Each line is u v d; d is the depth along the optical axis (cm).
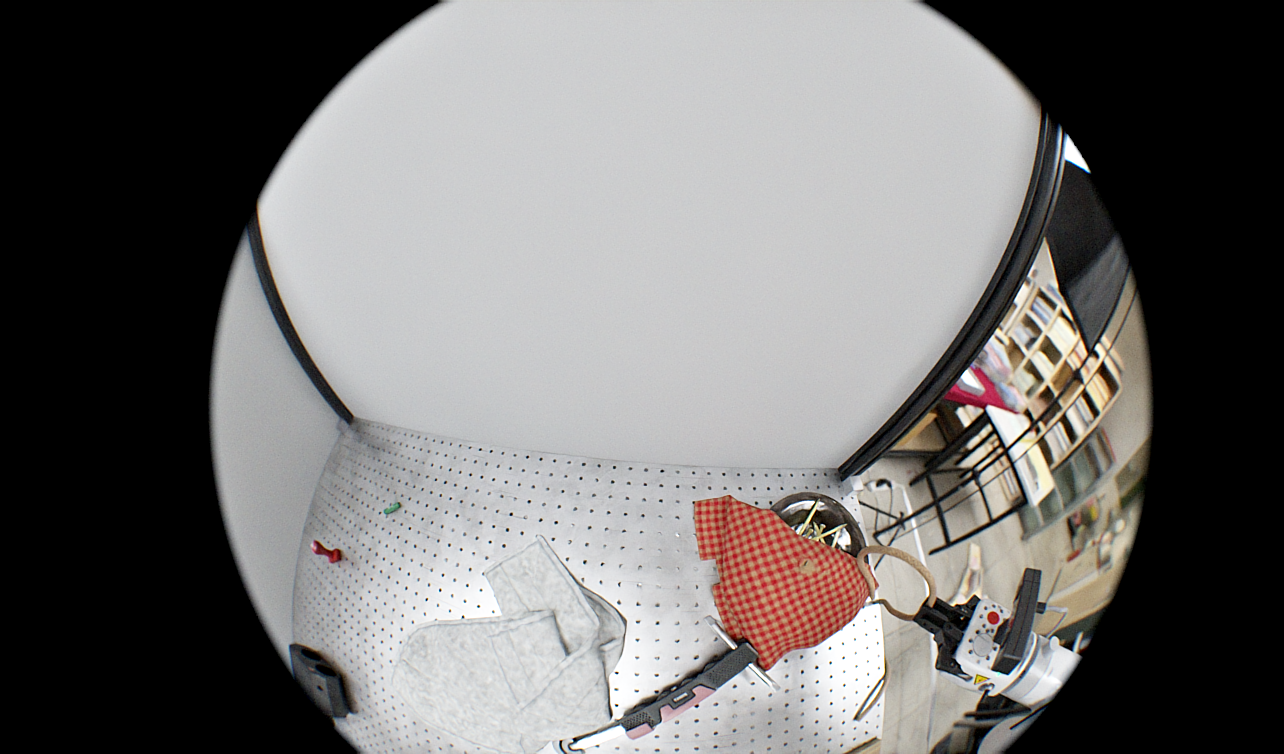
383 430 35.4
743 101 9.0
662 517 37.2
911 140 7.9
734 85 8.1
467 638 18.7
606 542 33.6
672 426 34.8
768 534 31.1
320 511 17.9
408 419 34.7
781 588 26.8
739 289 20.4
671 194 14.6
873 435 37.0
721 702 20.3
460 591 23.8
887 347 23.9
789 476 43.9
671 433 36.0
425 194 10.5
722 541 35.5
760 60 6.3
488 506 33.1
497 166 11.0
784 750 13.8
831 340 23.8
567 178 13.0
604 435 36.5
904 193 11.6
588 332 23.5
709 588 31.2
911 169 9.8
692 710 19.3
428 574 23.4
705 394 30.1
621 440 37.5
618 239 17.1
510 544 30.5
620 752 13.6
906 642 68.3
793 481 43.4
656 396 30.4
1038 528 75.3
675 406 31.7
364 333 19.1
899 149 8.9
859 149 10.1
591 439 37.4
